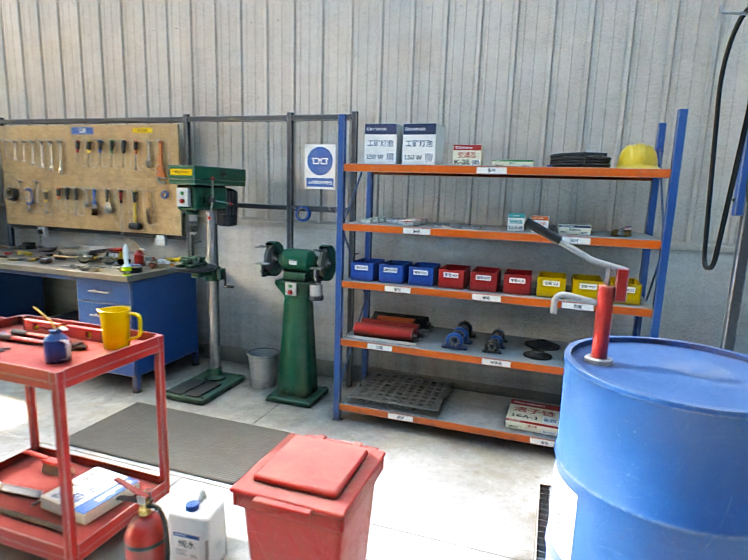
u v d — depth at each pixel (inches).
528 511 95.96
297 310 137.70
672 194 99.07
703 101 118.56
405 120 141.42
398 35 138.32
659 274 101.97
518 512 95.56
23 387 145.19
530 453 117.44
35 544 73.61
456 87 135.74
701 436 43.88
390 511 94.63
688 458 44.54
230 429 123.61
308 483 59.60
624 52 122.16
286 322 139.19
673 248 124.49
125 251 135.51
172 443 116.09
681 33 118.03
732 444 43.37
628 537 48.19
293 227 156.88
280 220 157.88
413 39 136.82
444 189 140.94
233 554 82.33
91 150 168.09
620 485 48.26
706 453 43.95
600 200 128.94
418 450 117.15
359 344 125.58
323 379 158.57
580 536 52.54
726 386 50.23
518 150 133.28
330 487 58.95
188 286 159.97
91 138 167.32
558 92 128.13
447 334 133.62
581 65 125.57
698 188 121.55
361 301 153.52
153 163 161.09
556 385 139.05
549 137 130.42
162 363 85.53
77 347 80.04
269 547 61.30
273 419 130.34
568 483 54.26
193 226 136.06
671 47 118.57
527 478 107.08
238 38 152.86
